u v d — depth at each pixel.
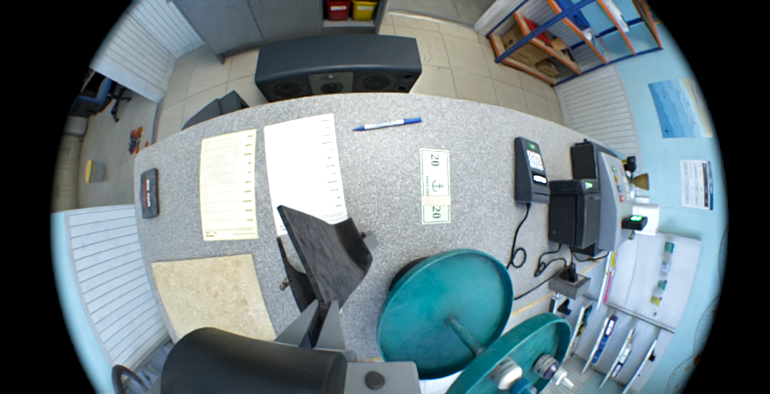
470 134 0.410
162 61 0.566
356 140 0.360
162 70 0.622
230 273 0.326
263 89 0.883
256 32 0.769
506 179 0.444
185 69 0.812
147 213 0.245
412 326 0.294
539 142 0.464
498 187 0.440
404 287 0.283
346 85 1.068
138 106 0.673
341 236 0.335
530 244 0.487
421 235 0.408
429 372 0.316
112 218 0.429
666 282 0.535
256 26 0.714
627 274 1.064
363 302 0.397
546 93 1.621
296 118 0.329
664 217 0.630
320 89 1.060
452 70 1.349
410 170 0.389
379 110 0.362
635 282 0.945
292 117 0.327
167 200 0.273
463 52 1.352
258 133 0.316
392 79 1.058
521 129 0.444
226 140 0.299
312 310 0.111
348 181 0.365
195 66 0.844
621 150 1.053
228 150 0.304
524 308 0.519
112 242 0.418
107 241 0.370
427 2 1.213
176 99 0.851
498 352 0.129
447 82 1.352
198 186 0.294
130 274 0.557
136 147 0.757
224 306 0.326
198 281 0.307
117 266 0.440
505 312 0.331
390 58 0.934
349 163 0.362
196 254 0.305
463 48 1.348
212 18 0.448
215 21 0.486
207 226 0.308
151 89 0.587
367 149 0.366
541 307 1.900
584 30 0.590
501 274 0.323
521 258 0.484
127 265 0.542
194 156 0.283
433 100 0.383
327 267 0.156
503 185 0.443
